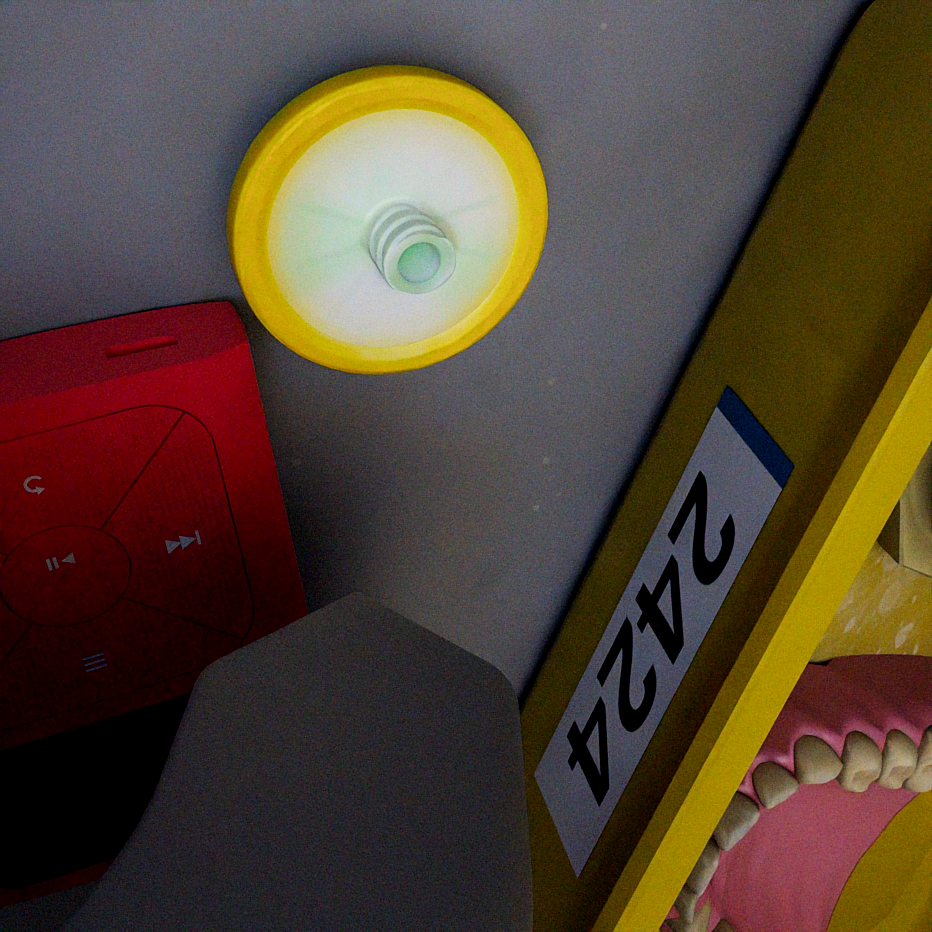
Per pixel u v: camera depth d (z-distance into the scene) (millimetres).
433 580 206
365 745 106
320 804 97
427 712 115
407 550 201
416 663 122
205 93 159
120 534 165
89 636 170
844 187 177
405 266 155
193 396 161
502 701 123
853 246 173
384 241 151
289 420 184
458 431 195
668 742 183
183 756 96
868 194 172
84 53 152
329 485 191
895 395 154
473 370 191
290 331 157
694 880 225
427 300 163
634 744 189
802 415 174
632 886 176
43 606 165
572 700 205
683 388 199
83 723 176
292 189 150
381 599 204
